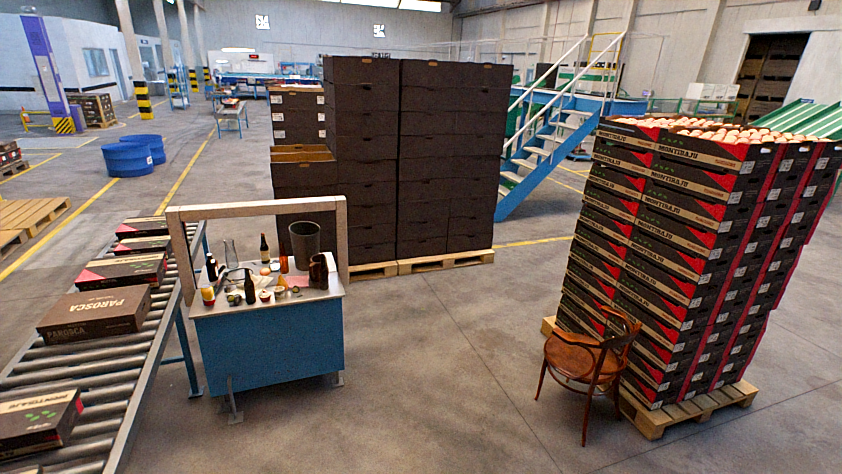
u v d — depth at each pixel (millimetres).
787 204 2220
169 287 2546
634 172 2556
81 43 13556
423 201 4253
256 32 31350
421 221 4346
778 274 2632
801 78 13261
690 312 2333
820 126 6918
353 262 4254
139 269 2481
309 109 5465
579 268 3116
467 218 4538
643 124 2534
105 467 1446
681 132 2279
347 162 3810
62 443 1489
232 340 2433
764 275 2446
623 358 2527
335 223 2671
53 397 1567
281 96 5284
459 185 4333
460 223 4532
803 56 13157
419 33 35547
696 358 2559
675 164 2283
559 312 3395
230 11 30260
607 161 2756
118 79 17098
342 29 33329
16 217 5052
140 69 12857
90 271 2432
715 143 2066
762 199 2136
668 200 2346
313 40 32917
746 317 2578
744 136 2248
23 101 12821
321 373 2763
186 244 2396
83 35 13768
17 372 1863
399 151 3955
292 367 2661
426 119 3907
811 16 12823
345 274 2812
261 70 24401
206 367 2445
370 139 4197
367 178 3942
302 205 2512
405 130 3877
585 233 3020
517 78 15987
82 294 2204
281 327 2514
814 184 2229
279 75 20745
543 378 2759
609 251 2814
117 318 2047
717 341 2568
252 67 24177
